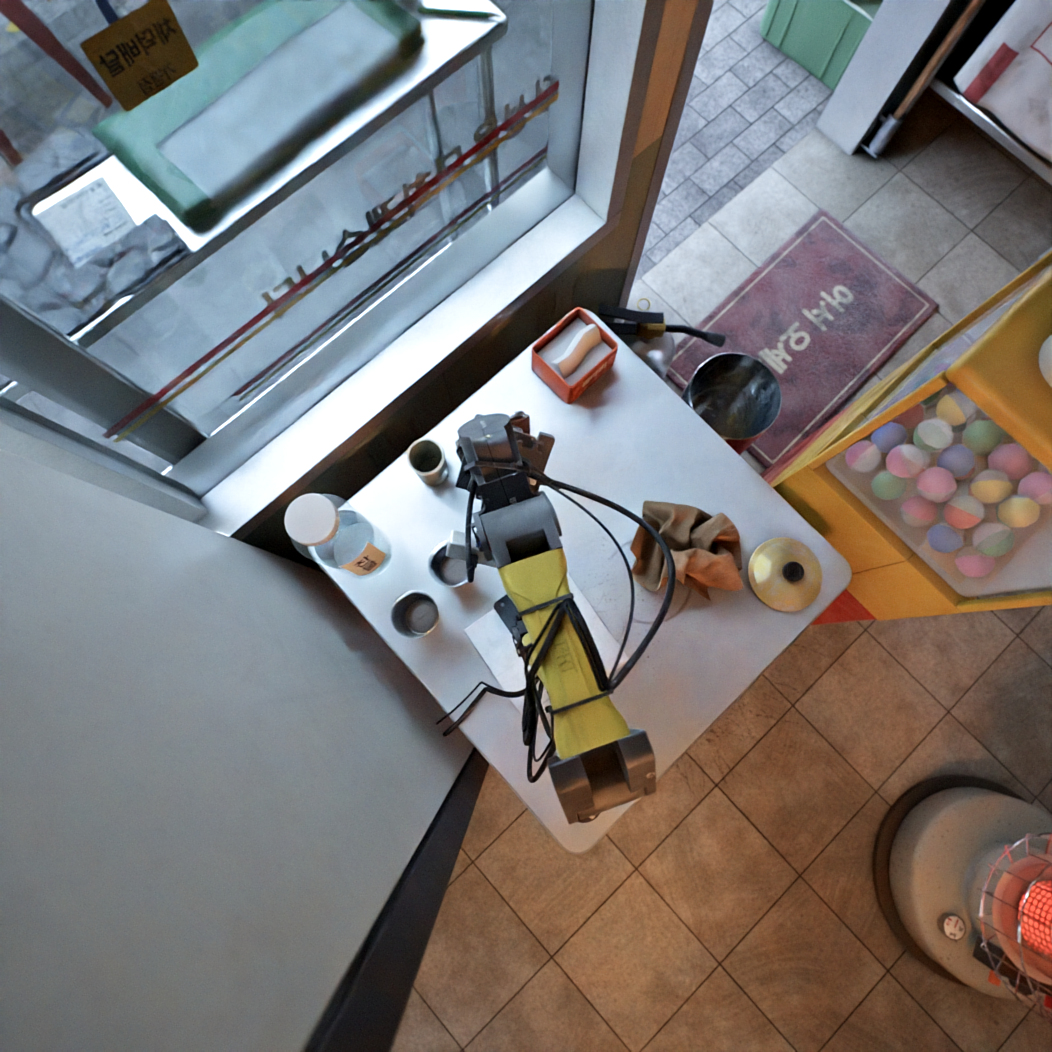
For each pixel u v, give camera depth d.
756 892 1.530
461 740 1.196
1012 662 1.646
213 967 0.293
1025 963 1.277
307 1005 0.325
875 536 0.939
